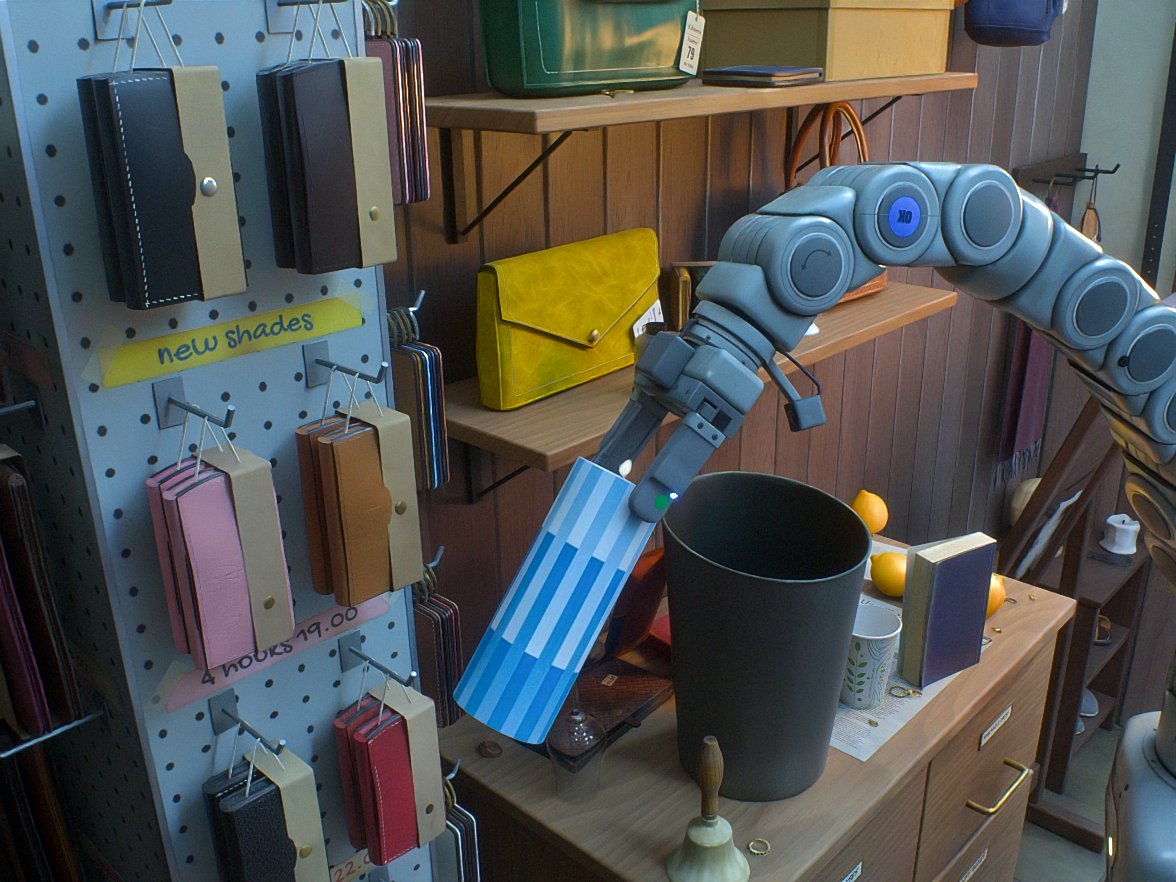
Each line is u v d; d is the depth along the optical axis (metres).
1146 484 1.076
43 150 0.523
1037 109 2.135
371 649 0.762
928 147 1.836
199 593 0.584
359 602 0.672
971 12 1.690
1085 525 2.081
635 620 1.350
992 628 1.463
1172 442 0.985
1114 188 2.327
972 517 2.395
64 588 0.666
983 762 1.433
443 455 0.793
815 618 1.022
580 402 1.102
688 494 1.221
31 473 0.648
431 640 0.840
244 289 0.558
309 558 0.703
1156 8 2.166
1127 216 2.324
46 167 0.526
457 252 1.137
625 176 1.297
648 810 1.140
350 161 0.586
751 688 1.071
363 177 0.595
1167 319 0.915
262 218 0.620
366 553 0.663
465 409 1.088
